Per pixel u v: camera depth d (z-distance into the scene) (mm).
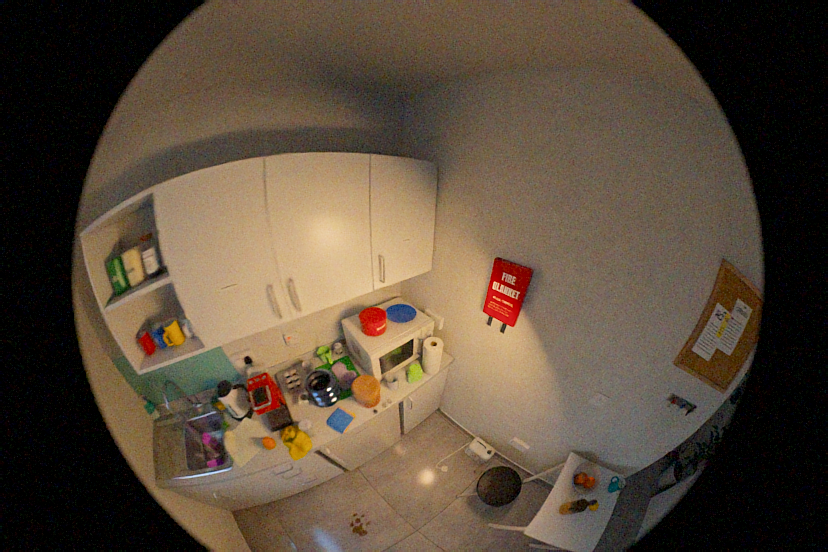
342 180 636
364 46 376
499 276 815
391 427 1073
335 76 566
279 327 927
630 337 428
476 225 877
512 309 802
